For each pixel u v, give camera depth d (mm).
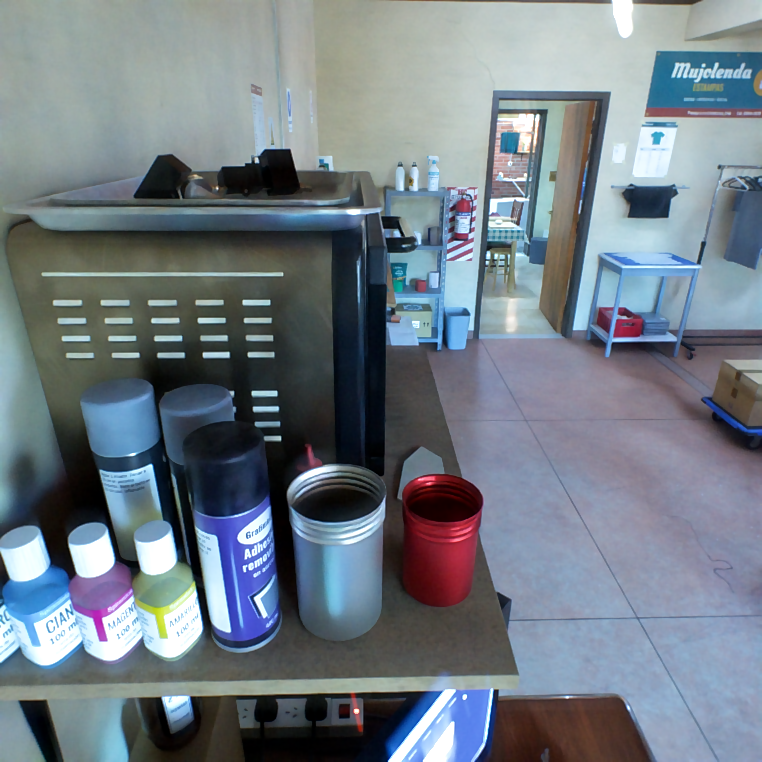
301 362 571
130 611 470
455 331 4807
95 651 467
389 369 1062
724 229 4800
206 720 782
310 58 3776
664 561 2491
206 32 1263
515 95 4312
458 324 4776
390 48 4159
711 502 2892
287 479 631
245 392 584
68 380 572
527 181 10378
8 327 554
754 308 5113
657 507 2850
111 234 524
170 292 536
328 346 565
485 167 4531
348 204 668
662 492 2969
